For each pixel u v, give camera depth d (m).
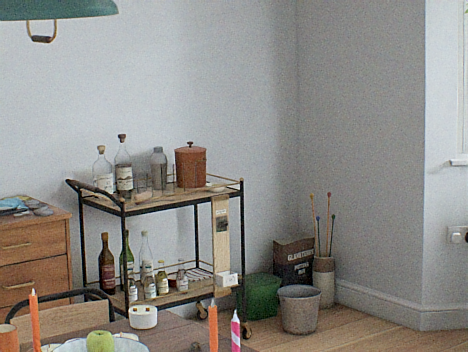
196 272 5.192
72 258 4.933
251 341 5.030
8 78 4.620
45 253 4.334
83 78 4.857
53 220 4.326
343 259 5.526
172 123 5.197
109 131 4.979
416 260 5.087
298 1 5.580
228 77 5.377
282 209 5.709
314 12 5.487
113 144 5.001
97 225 4.998
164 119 5.165
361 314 5.383
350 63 5.311
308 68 5.579
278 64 5.571
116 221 5.062
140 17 5.009
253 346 4.962
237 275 5.023
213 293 4.882
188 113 5.250
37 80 4.711
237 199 5.508
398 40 5.018
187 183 4.997
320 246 5.667
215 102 5.345
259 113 5.531
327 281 5.465
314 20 5.495
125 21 4.960
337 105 5.428
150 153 5.138
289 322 5.099
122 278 4.908
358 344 4.949
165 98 5.154
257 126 5.533
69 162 4.864
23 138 4.702
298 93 5.670
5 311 4.246
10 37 4.601
